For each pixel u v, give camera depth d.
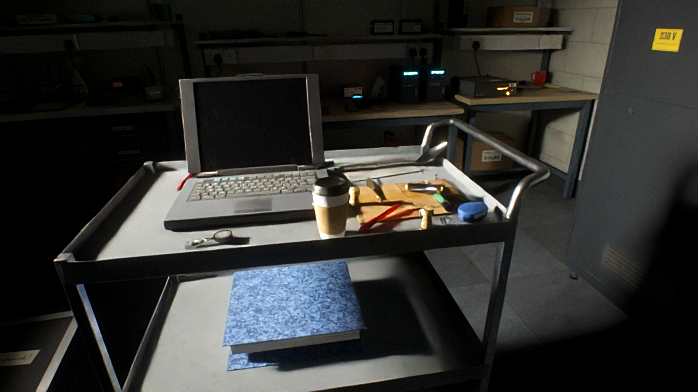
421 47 2.718
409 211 0.813
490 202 0.830
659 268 1.560
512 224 0.725
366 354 0.929
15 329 1.067
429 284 1.174
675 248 1.486
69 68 2.576
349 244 0.684
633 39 1.576
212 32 2.669
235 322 0.925
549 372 1.542
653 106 1.522
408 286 1.167
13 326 1.078
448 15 2.905
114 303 1.970
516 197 0.711
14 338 1.035
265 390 0.839
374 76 3.004
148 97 2.116
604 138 1.775
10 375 0.921
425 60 2.969
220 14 2.636
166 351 0.942
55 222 2.807
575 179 3.040
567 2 2.931
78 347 1.065
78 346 1.066
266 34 2.742
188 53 2.689
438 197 0.838
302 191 0.865
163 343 0.966
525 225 2.666
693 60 1.350
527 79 3.262
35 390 0.882
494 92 2.589
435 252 2.374
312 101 0.995
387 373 0.876
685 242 1.444
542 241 2.469
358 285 1.175
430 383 0.855
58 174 2.674
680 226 1.459
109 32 2.339
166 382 0.858
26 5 2.392
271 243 0.711
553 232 2.571
